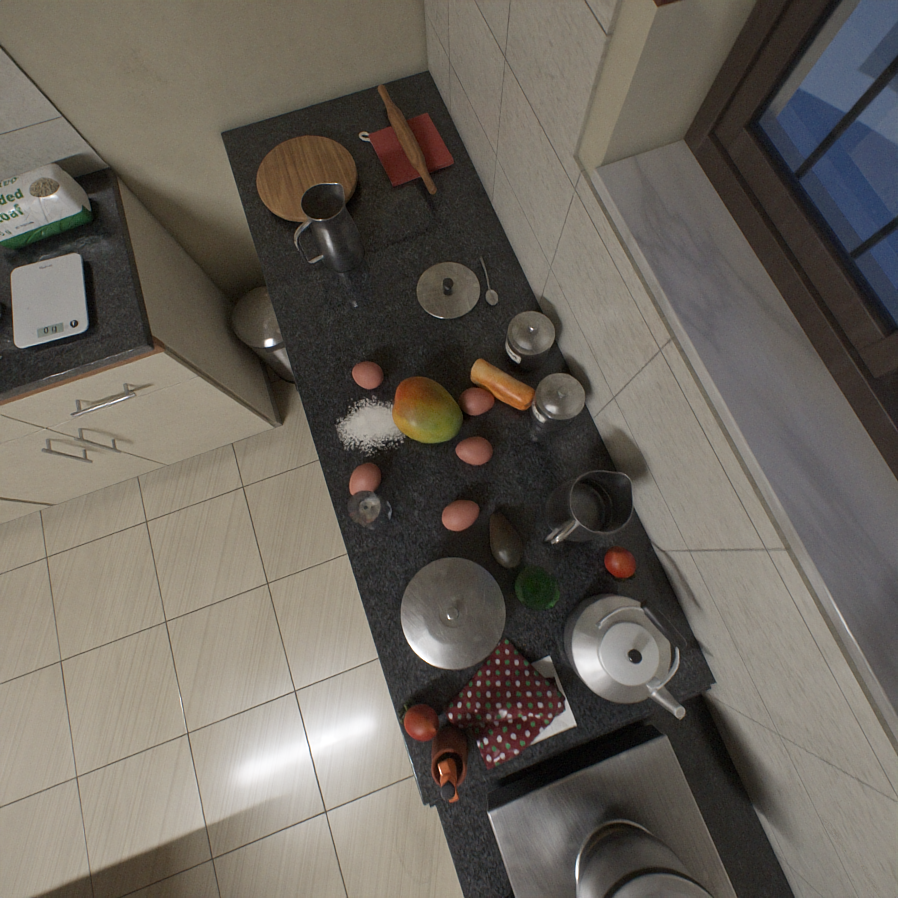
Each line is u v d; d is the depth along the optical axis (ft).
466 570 2.726
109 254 3.598
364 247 3.572
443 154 3.726
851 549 1.652
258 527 5.842
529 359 3.084
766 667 2.181
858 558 1.644
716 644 2.590
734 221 2.006
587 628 2.578
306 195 3.075
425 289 3.428
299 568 5.705
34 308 3.422
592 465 3.108
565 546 2.977
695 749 2.961
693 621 2.772
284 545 5.780
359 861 4.928
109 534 5.860
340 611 5.571
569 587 2.913
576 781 2.646
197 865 4.954
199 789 5.133
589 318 2.692
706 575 2.425
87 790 5.141
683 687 2.758
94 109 3.418
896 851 1.761
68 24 2.940
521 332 2.991
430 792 2.645
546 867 2.545
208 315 4.862
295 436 6.136
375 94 3.956
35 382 3.345
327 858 4.942
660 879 2.048
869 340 1.651
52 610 5.636
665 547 2.787
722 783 2.912
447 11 3.138
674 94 1.857
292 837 4.996
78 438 4.176
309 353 3.354
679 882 2.043
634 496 2.966
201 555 5.767
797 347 1.852
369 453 3.157
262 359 5.712
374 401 3.251
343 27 3.497
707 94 1.911
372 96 3.951
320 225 3.060
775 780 2.483
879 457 1.734
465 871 2.820
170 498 5.956
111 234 3.644
